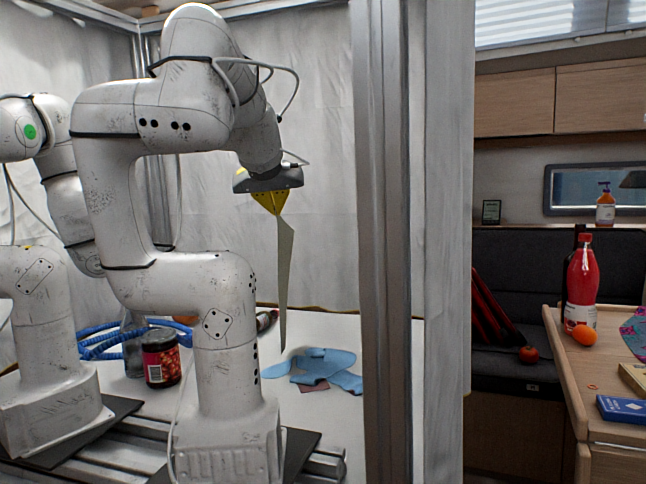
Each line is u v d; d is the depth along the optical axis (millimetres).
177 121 447
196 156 1368
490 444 1701
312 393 849
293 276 1334
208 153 1349
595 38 1708
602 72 1849
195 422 555
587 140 2254
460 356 505
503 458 1694
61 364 668
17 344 651
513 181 2428
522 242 2035
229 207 1375
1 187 1004
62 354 668
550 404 1595
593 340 1154
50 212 694
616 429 825
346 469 627
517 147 2390
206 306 519
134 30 1275
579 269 1200
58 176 700
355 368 941
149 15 2104
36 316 640
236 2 1172
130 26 1260
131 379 941
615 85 1841
